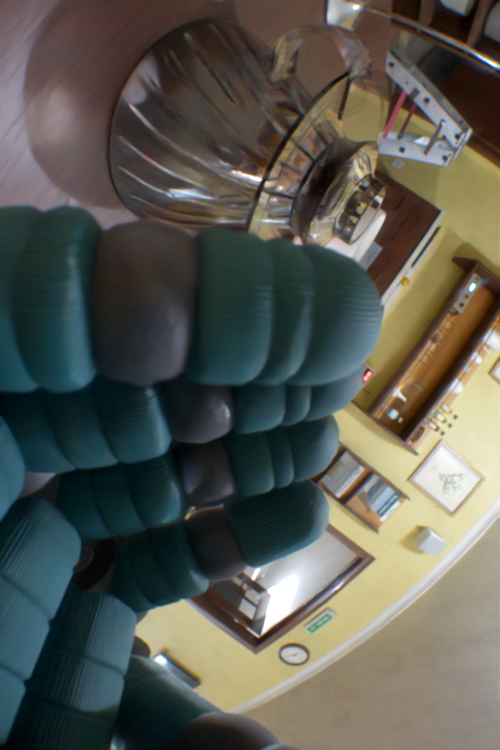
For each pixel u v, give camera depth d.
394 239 1.844
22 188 0.098
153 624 2.847
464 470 2.152
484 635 1.316
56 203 0.115
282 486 0.051
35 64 0.067
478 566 1.832
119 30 0.077
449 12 0.867
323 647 2.415
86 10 0.063
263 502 0.054
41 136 0.089
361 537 2.357
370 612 2.320
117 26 0.075
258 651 2.556
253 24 0.112
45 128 0.088
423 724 1.098
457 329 2.158
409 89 1.187
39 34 0.059
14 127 0.078
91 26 0.069
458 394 2.161
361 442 2.366
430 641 1.654
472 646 1.324
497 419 2.095
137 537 0.052
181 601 2.755
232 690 2.640
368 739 1.267
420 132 2.185
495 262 2.080
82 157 0.109
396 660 1.758
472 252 2.128
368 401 2.354
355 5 0.128
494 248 2.077
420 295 2.246
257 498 0.056
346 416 2.394
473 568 1.864
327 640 2.407
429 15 0.844
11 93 0.068
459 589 1.828
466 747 0.772
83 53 0.075
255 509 0.053
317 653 2.427
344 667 2.141
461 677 1.197
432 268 2.217
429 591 2.103
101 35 0.074
